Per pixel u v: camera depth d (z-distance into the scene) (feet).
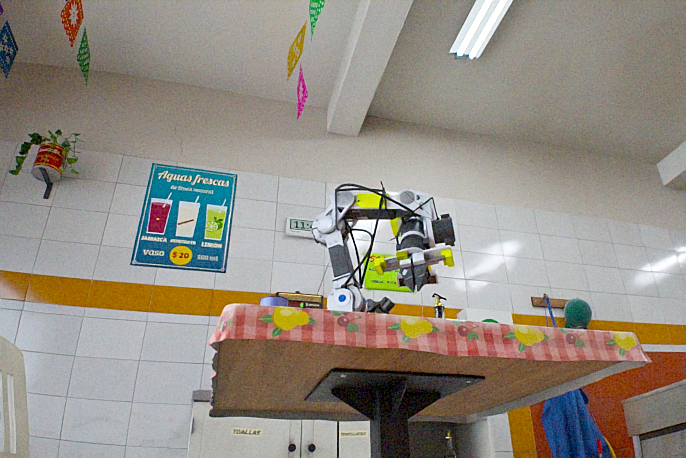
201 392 6.901
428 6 9.398
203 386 8.234
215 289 9.049
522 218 11.678
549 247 11.469
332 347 2.537
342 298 3.468
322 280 9.519
